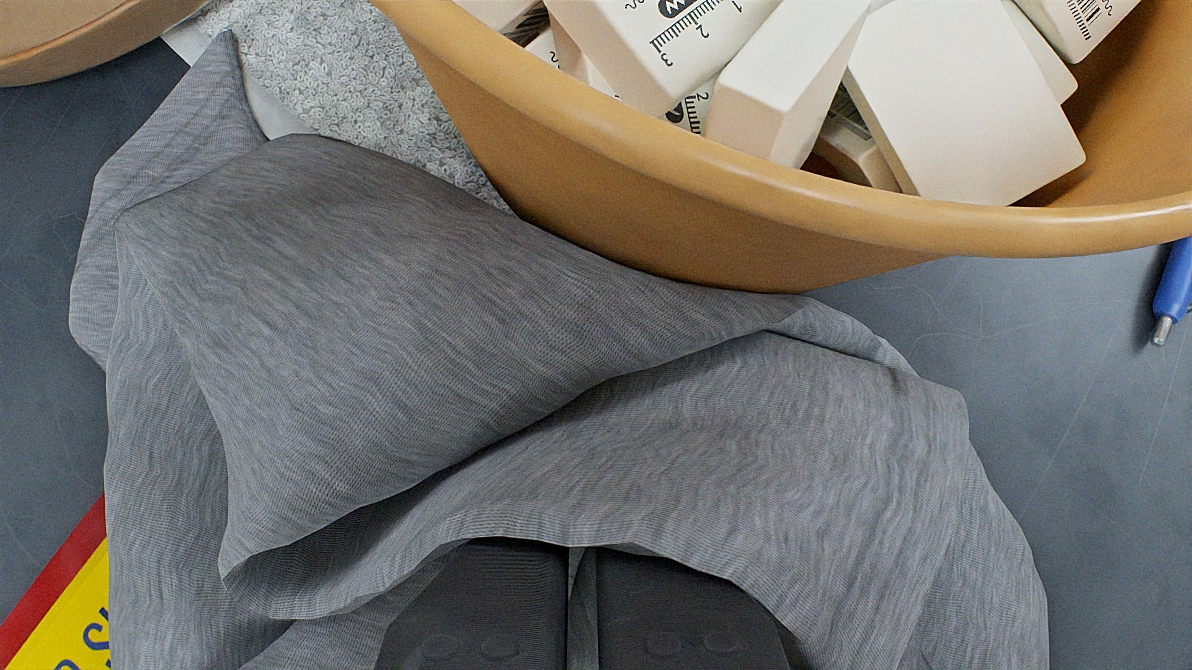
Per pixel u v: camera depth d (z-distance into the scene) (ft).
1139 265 0.731
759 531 0.387
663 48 0.458
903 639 0.426
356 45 0.739
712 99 0.390
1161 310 0.701
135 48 0.689
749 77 0.377
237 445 0.516
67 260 0.713
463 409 0.493
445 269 0.508
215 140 0.712
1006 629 0.629
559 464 0.451
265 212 0.576
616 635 0.332
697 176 0.238
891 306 0.719
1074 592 0.677
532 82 0.236
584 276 0.508
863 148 0.502
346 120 0.726
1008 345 0.715
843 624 0.390
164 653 0.578
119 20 0.618
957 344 0.714
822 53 0.383
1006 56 0.443
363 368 0.485
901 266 0.433
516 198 0.578
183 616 0.583
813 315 0.568
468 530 0.403
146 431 0.620
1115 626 0.672
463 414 0.494
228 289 0.537
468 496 0.442
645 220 0.389
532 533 0.390
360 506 0.513
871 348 0.622
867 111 0.469
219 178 0.629
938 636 0.634
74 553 0.651
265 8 0.745
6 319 0.702
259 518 0.484
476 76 0.242
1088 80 0.541
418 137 0.724
